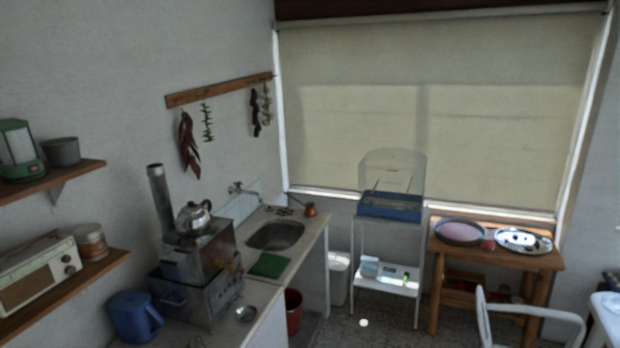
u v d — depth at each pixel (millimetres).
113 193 1398
